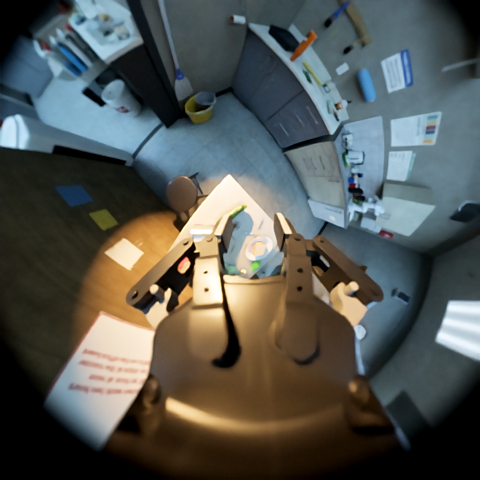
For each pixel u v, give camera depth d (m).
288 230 0.074
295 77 0.347
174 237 0.695
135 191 0.516
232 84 0.681
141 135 0.557
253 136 1.175
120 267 0.152
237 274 0.673
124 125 0.376
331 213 1.430
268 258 0.765
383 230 0.904
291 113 0.712
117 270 0.132
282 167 1.468
